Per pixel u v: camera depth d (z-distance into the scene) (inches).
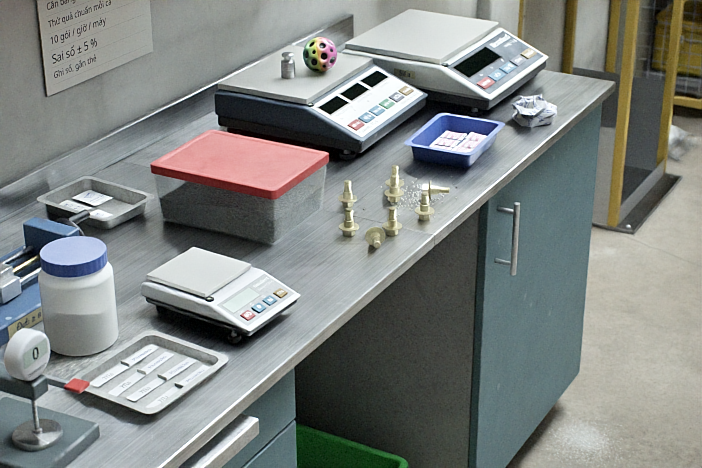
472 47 110.17
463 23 114.57
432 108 107.48
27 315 74.13
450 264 99.49
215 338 73.67
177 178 85.35
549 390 119.12
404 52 107.13
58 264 69.62
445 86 105.79
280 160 86.74
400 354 105.29
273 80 101.47
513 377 109.33
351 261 82.32
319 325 74.98
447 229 87.40
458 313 100.85
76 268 69.70
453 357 102.71
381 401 108.21
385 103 101.79
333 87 101.17
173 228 86.79
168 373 70.03
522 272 105.67
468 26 113.74
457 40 110.07
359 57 106.61
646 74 201.89
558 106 107.82
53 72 89.84
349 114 98.85
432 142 100.48
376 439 110.09
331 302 77.46
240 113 100.53
